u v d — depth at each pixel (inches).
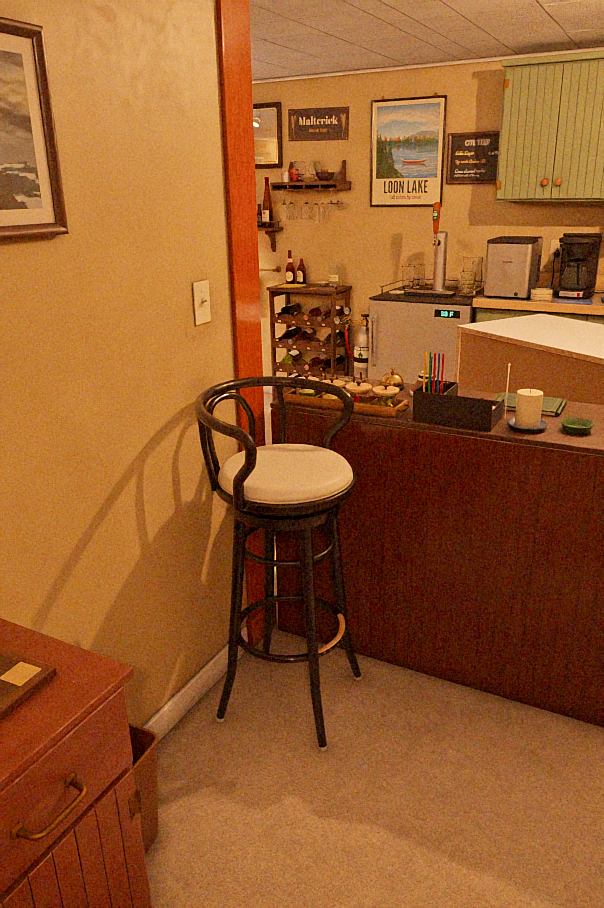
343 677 91.08
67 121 56.58
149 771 64.92
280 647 97.25
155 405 71.98
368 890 63.35
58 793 38.47
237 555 77.06
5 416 55.67
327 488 71.36
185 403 76.46
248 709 85.78
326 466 74.94
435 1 109.81
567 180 148.77
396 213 181.25
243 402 80.86
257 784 74.93
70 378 61.15
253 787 74.56
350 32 131.35
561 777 75.05
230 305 81.23
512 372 118.67
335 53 151.89
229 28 72.25
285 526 72.15
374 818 70.62
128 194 63.94
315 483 71.24
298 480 71.67
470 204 172.00
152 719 79.39
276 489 70.23
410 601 88.79
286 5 110.91
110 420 66.42
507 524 79.22
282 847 67.68
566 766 76.45
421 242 180.65
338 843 67.99
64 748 38.36
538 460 75.17
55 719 38.80
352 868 65.45
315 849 67.41
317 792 73.80
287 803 72.54
